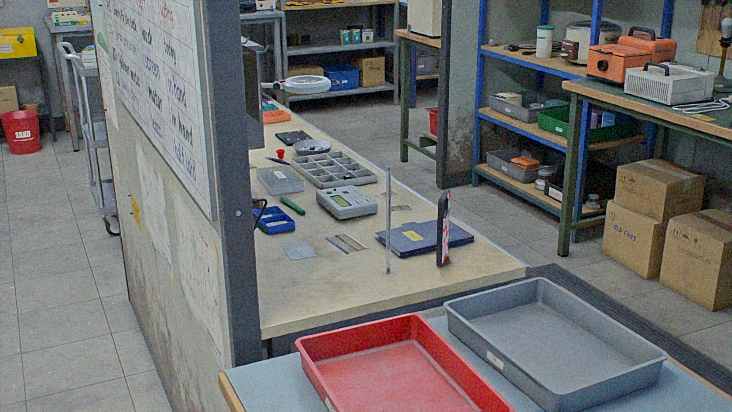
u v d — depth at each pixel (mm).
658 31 3697
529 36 4462
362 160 2498
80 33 5097
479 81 4351
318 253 1834
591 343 1518
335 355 1471
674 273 3319
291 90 2205
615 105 3173
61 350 2937
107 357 2888
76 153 5292
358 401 1348
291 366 1457
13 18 5453
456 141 4485
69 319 3158
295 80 2282
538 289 1661
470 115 4467
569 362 1456
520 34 4431
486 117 4337
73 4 5584
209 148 1398
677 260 3292
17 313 3209
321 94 6171
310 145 2633
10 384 2731
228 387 1396
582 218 4112
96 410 2584
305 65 6266
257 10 5695
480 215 4166
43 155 5257
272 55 6348
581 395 1298
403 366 1449
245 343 1503
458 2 4192
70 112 5229
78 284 3451
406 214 2059
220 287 1533
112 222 3914
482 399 1307
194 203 1637
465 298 1576
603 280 3435
